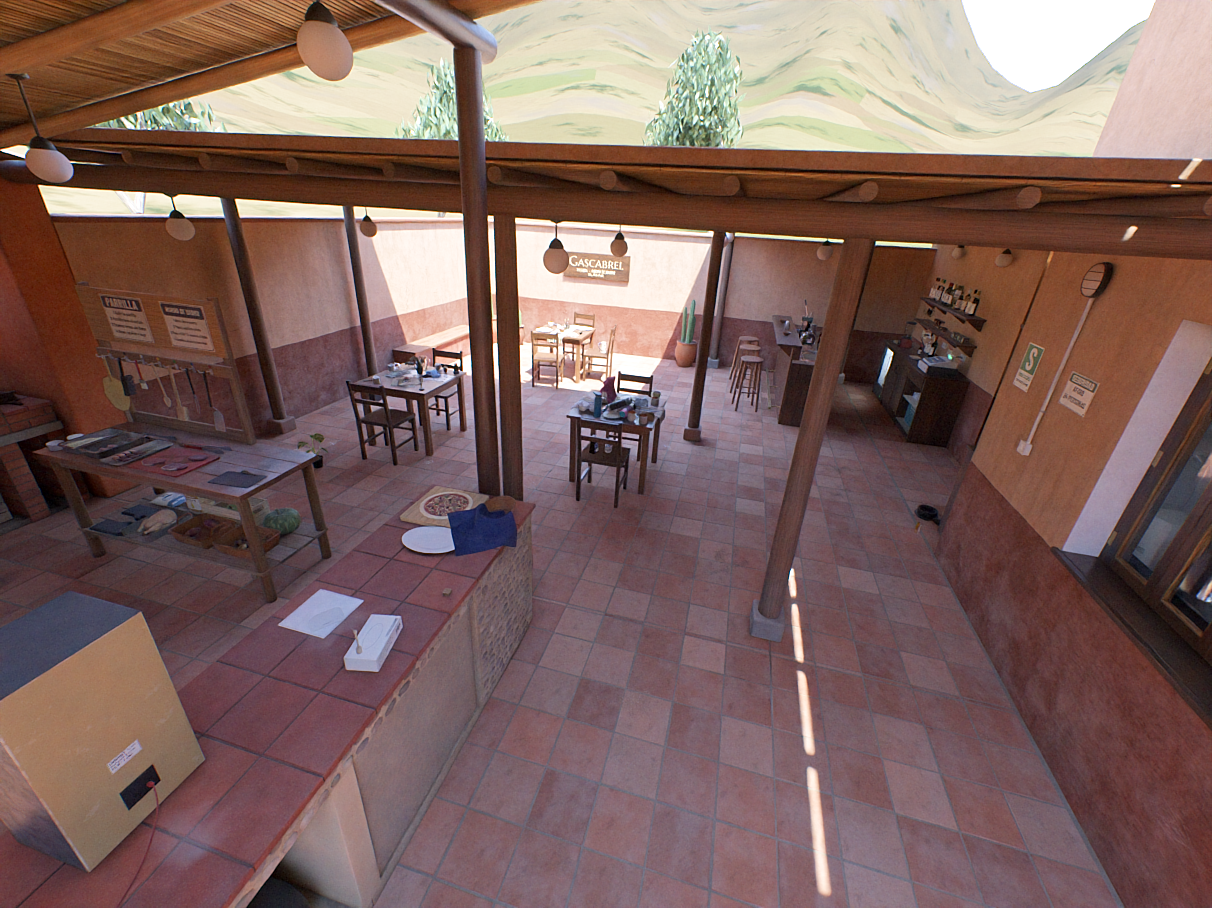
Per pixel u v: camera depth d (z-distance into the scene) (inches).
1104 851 89.46
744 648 129.83
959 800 98.20
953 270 283.28
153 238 176.64
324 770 60.58
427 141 104.29
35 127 91.17
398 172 109.49
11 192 141.92
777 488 208.43
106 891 49.39
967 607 145.81
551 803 93.60
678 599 144.94
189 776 59.24
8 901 48.42
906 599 150.34
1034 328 134.86
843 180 93.08
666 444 242.52
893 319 335.09
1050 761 105.14
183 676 113.91
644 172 100.95
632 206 100.51
